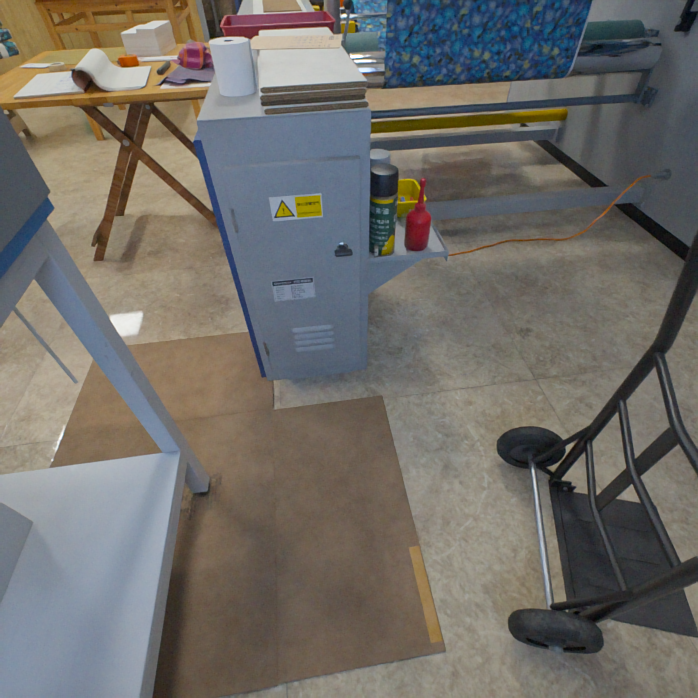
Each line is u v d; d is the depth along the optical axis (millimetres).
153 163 1488
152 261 1744
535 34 1458
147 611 647
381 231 917
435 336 1393
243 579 877
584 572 874
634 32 1616
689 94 1551
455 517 965
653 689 743
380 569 885
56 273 512
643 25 1618
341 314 997
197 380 1269
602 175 2042
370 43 1522
